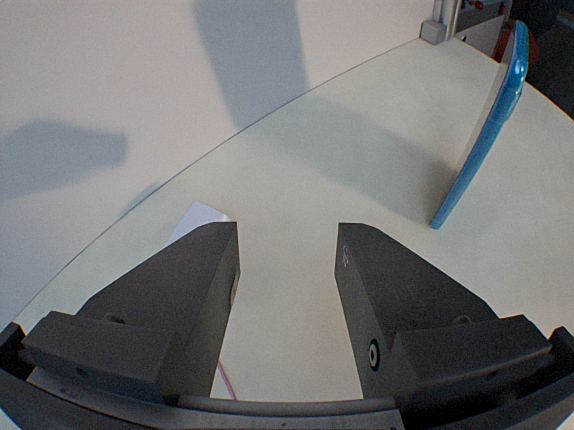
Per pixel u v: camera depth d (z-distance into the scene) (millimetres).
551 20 1476
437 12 302
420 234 207
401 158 241
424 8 294
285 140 268
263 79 251
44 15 96
